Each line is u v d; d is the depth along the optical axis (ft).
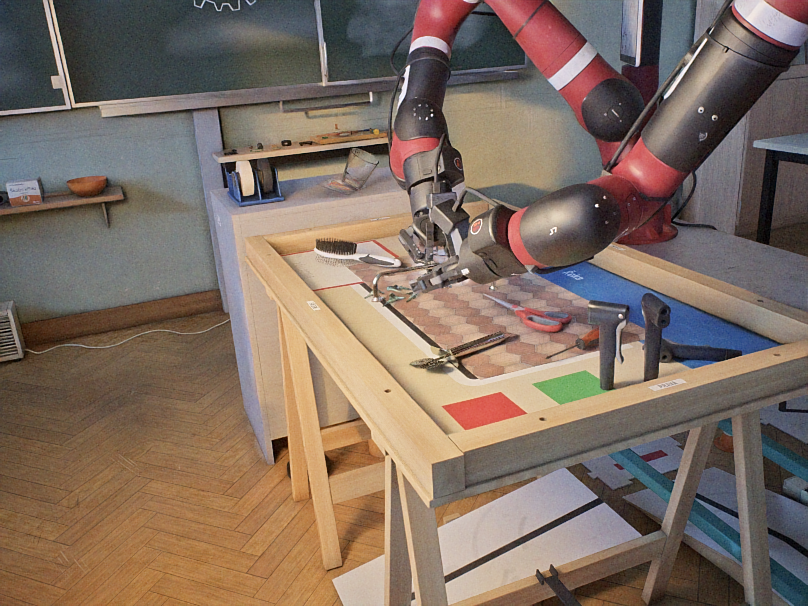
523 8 4.681
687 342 3.691
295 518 6.125
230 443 7.335
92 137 9.693
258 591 5.345
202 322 10.569
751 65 2.669
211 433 7.547
